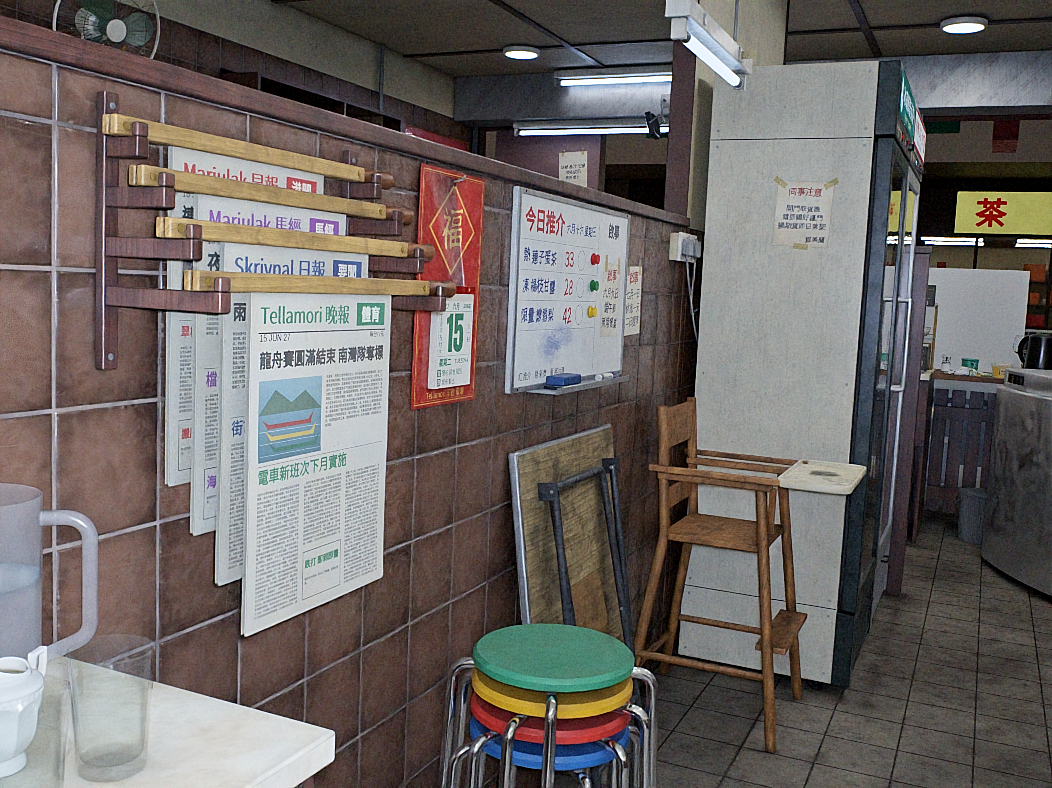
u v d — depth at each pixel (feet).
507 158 22.415
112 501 3.886
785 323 10.459
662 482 9.589
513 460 7.083
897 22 15.794
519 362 7.071
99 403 3.796
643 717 5.885
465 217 6.226
